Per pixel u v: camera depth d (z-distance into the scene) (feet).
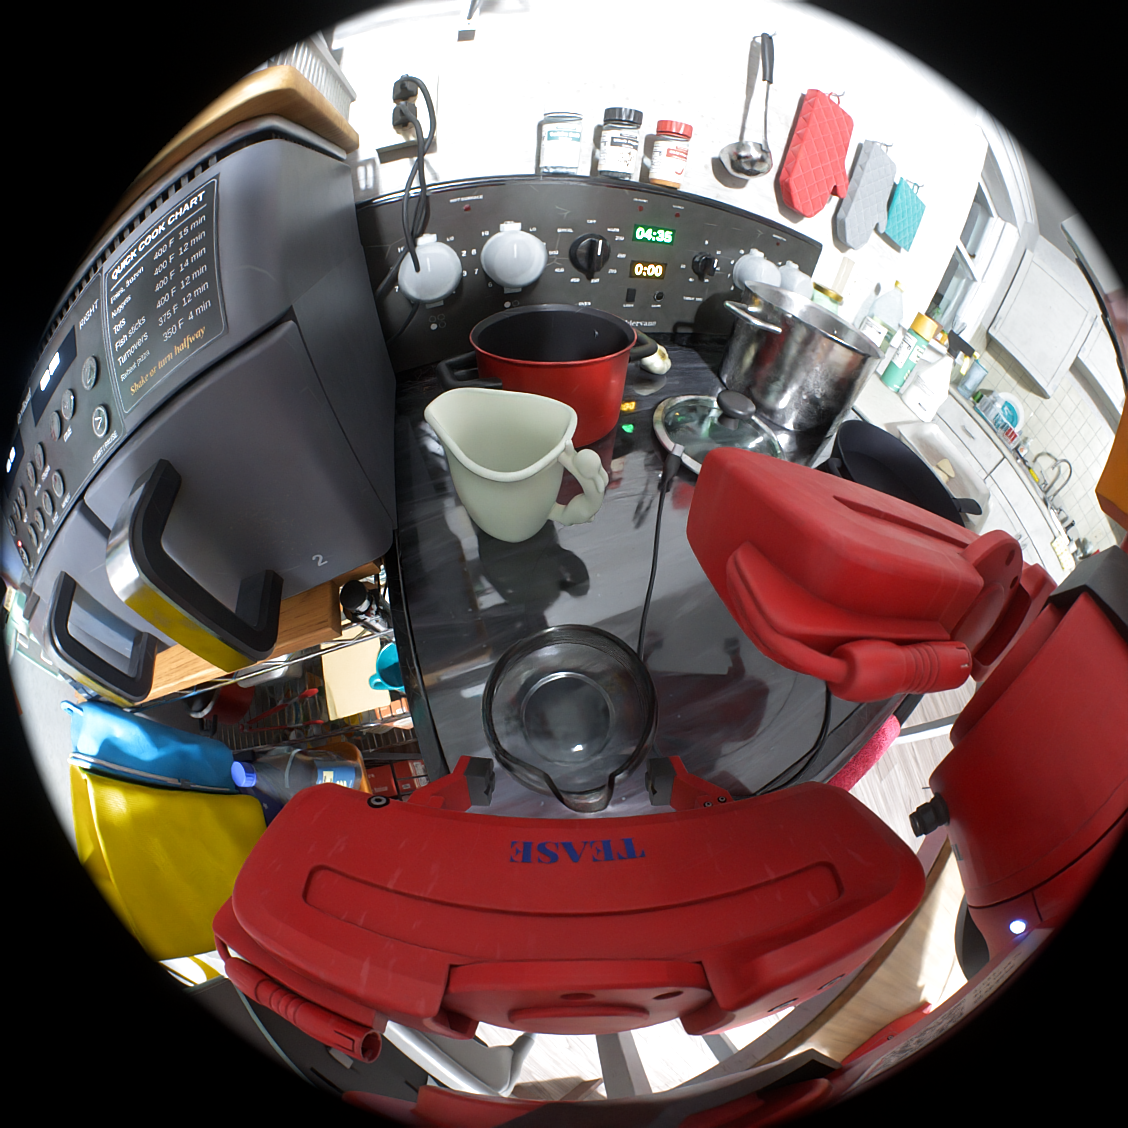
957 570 0.171
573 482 1.011
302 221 0.224
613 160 0.713
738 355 1.253
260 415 0.304
